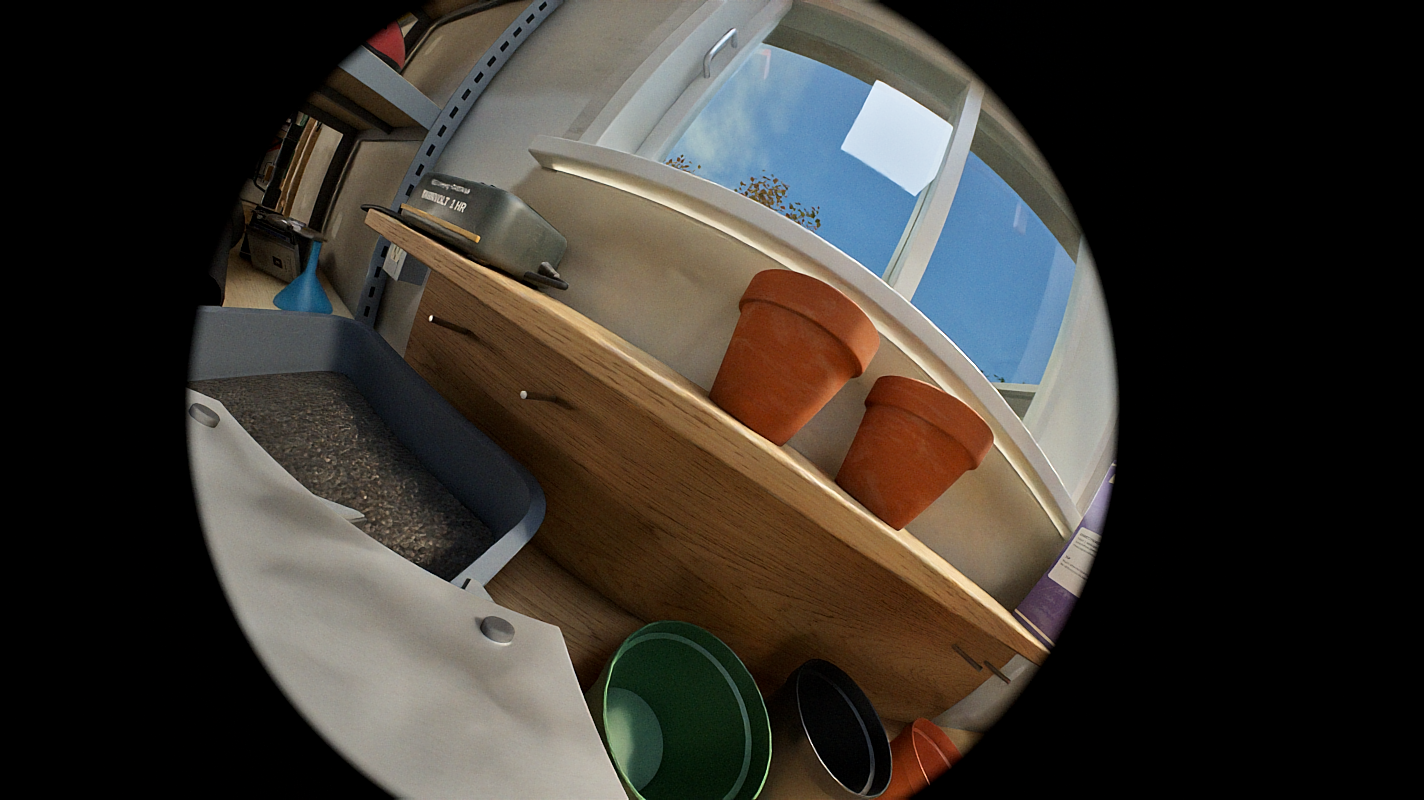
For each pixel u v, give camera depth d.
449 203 0.149
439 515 0.172
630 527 0.259
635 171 0.197
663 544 0.253
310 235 0.263
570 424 0.258
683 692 0.168
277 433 0.107
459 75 0.259
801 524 0.219
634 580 0.268
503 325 0.263
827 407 0.222
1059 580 0.100
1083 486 0.128
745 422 0.143
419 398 0.201
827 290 0.109
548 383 0.258
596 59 0.211
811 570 0.222
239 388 0.096
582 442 0.258
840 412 0.219
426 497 0.176
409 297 0.327
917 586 0.103
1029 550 0.163
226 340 0.083
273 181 0.256
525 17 0.179
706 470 0.233
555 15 0.204
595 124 0.229
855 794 0.063
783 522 0.223
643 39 0.193
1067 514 0.120
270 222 0.203
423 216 0.154
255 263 0.211
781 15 0.192
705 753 0.118
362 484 0.140
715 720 0.138
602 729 0.087
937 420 0.108
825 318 0.111
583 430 0.256
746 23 0.206
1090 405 0.137
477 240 0.145
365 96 0.177
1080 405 0.154
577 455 0.261
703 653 0.173
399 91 0.157
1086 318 0.152
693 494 0.239
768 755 0.091
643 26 0.187
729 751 0.109
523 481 0.189
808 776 0.088
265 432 0.099
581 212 0.248
